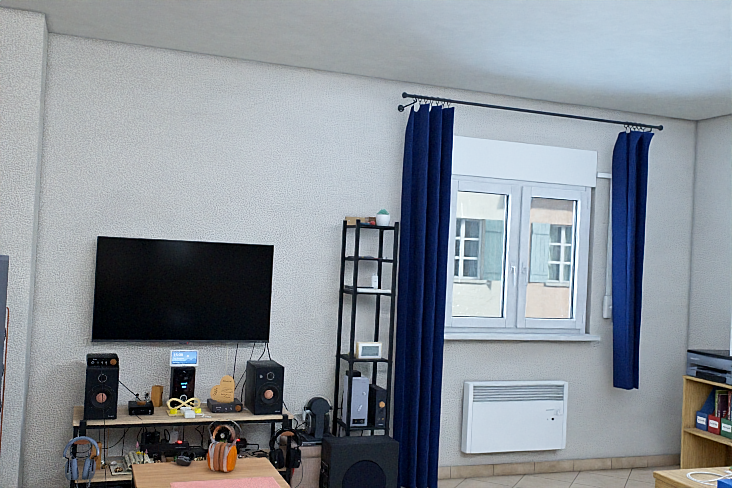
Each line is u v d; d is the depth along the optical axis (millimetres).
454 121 4856
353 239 4617
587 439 5210
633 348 4995
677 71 4187
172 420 3825
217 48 4167
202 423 3882
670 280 5458
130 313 4051
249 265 4273
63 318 4047
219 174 4334
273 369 4041
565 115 4853
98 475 3757
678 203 5483
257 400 4011
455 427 4859
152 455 4096
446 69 4378
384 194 4688
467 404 4792
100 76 4111
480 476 4911
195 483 3044
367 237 4649
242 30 3799
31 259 3678
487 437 4827
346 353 4602
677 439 5479
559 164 5134
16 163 3640
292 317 4484
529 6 3237
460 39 3768
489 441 4832
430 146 4523
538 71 4325
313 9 3415
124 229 4154
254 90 4404
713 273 5317
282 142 4462
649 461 5380
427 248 4495
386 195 4692
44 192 4015
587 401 5211
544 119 5090
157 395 4101
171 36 3975
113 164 4134
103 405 3747
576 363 5180
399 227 4723
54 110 4032
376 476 4049
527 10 3289
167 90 4234
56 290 4035
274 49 4127
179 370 4035
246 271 4267
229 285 4234
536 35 3643
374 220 4459
